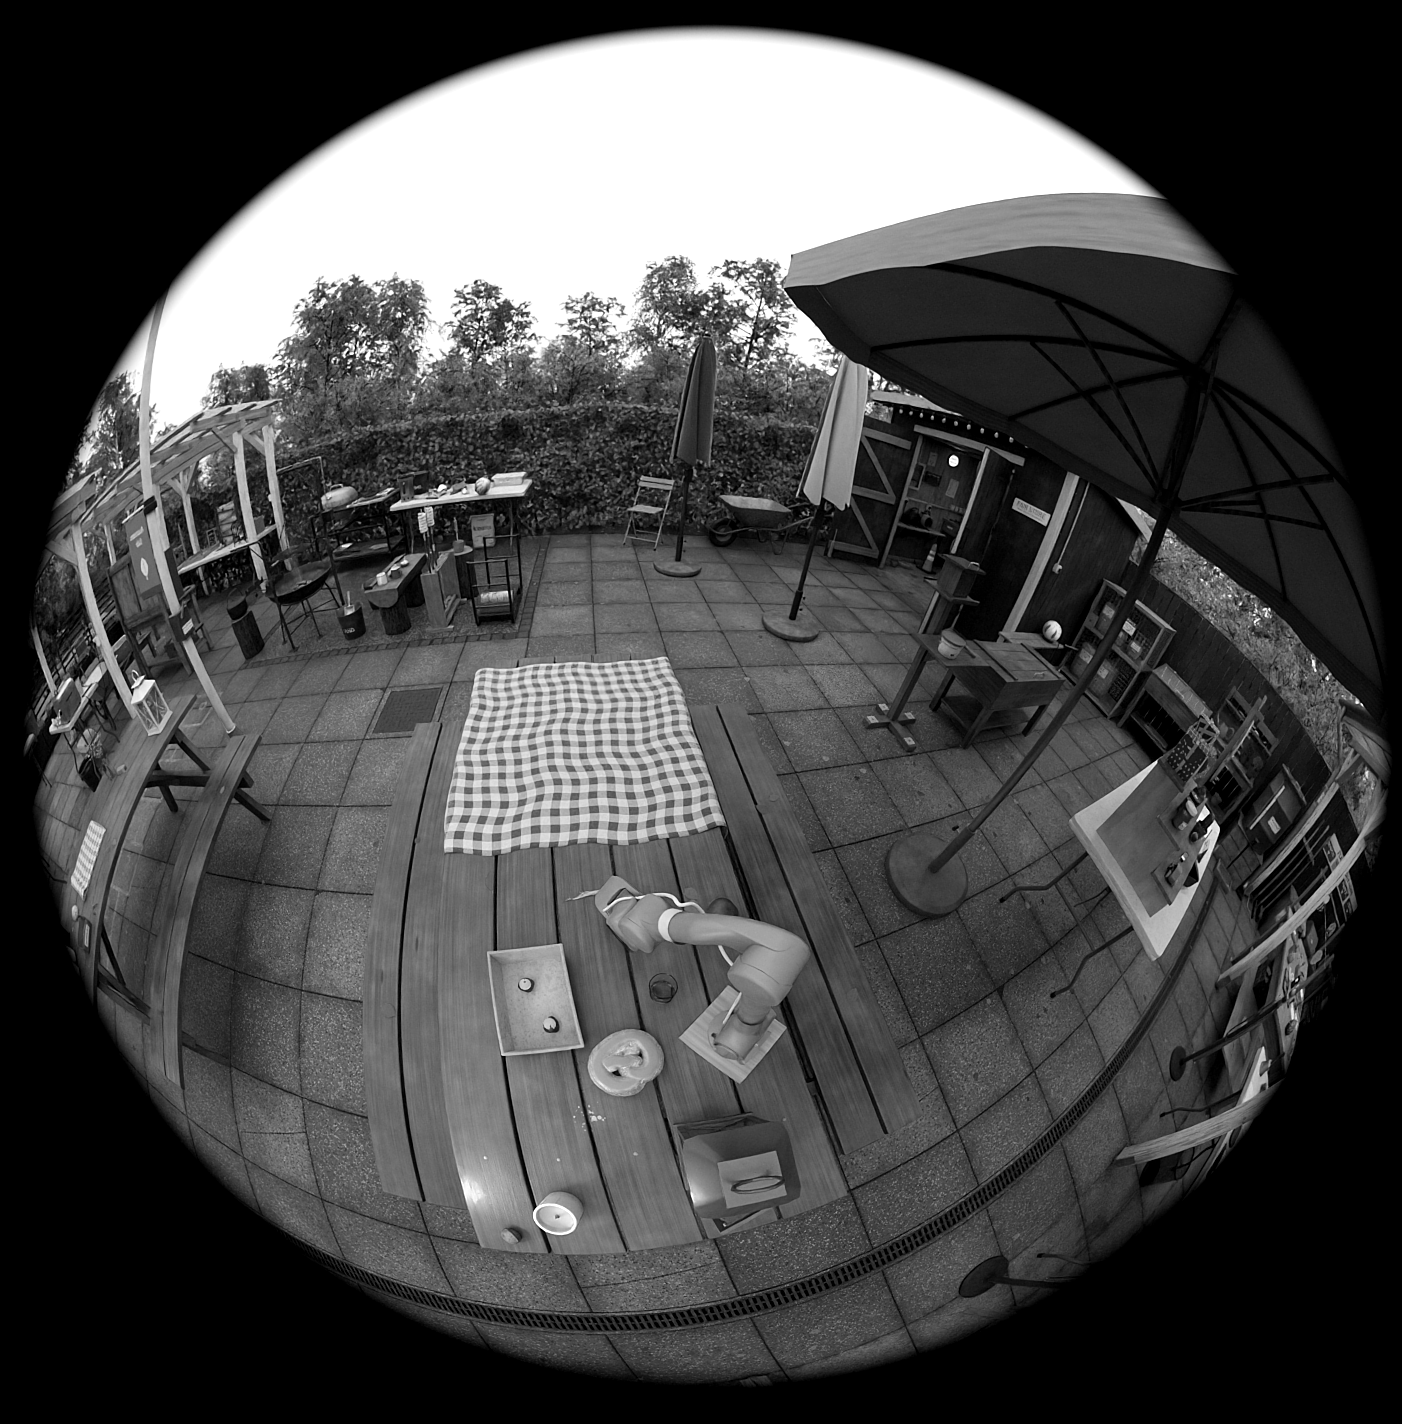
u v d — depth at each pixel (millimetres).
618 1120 504
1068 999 1231
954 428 3557
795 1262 452
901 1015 1285
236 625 2006
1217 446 436
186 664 1808
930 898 1659
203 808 874
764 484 5000
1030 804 2282
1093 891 1735
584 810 1049
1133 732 3338
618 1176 407
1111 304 268
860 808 2131
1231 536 678
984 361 981
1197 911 1461
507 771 1100
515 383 13603
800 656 3221
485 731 1199
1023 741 2818
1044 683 2408
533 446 4058
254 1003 689
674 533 5182
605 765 1177
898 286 596
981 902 1712
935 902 1644
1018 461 2892
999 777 2453
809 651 3302
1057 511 2641
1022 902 1706
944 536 5574
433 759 1455
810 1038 893
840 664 3231
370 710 2122
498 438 4097
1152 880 876
